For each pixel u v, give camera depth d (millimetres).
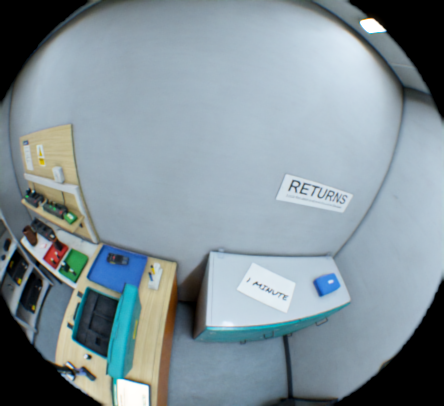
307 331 878
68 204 703
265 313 565
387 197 549
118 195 674
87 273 638
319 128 489
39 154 480
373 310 382
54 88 291
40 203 601
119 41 268
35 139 414
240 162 587
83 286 555
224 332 532
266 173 609
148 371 299
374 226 638
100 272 685
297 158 567
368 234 679
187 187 649
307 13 167
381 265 487
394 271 361
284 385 527
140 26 243
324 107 437
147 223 768
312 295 651
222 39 321
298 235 811
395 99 274
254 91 437
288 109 463
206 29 292
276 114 478
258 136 529
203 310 677
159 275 807
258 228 774
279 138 528
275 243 842
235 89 436
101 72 341
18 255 420
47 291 727
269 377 673
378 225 603
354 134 475
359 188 629
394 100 282
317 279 699
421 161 232
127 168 597
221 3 201
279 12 205
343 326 549
